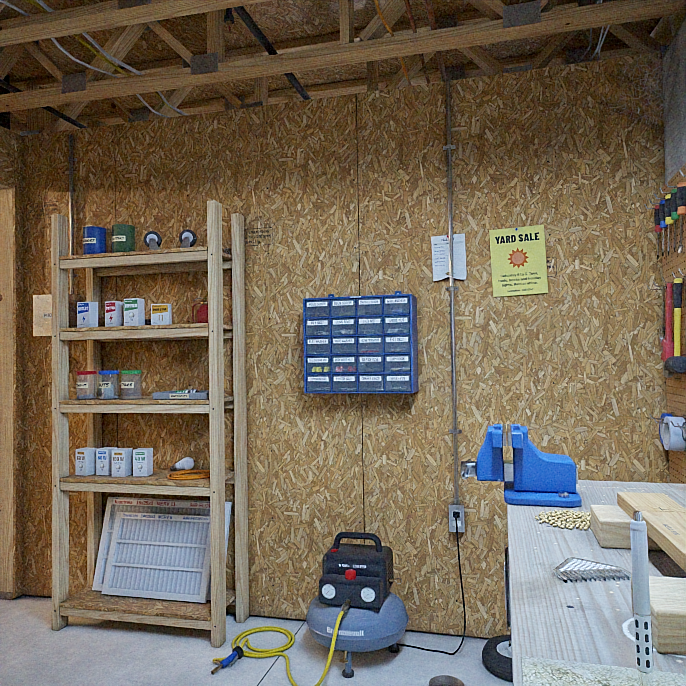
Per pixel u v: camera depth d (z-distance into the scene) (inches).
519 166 99.16
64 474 107.48
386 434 103.71
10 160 120.98
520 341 98.49
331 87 133.70
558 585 27.50
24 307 123.03
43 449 121.11
